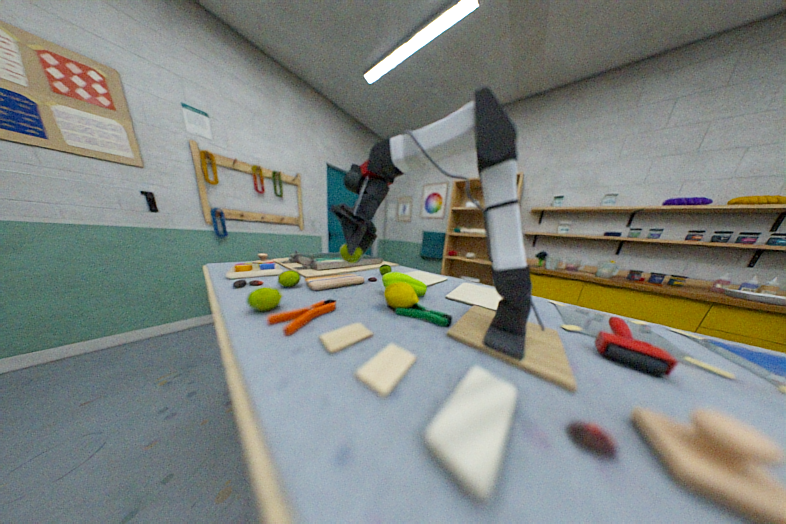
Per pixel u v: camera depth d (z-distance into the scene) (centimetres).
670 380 26.0
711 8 98.1
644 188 141.0
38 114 88.5
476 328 36.2
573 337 37.7
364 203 39.5
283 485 12.1
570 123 162.1
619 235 147.2
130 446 71.0
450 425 15.5
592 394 22.4
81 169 101.8
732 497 11.9
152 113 116.8
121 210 116.1
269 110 167.1
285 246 209.3
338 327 34.1
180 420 82.9
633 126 138.8
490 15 115.2
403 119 235.5
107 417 80.3
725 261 122.3
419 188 282.0
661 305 113.9
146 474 63.6
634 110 137.0
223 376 110.5
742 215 115.1
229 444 75.9
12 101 83.2
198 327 159.0
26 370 98.8
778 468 15.1
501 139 26.2
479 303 51.7
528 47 132.2
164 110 120.4
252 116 158.5
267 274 63.5
